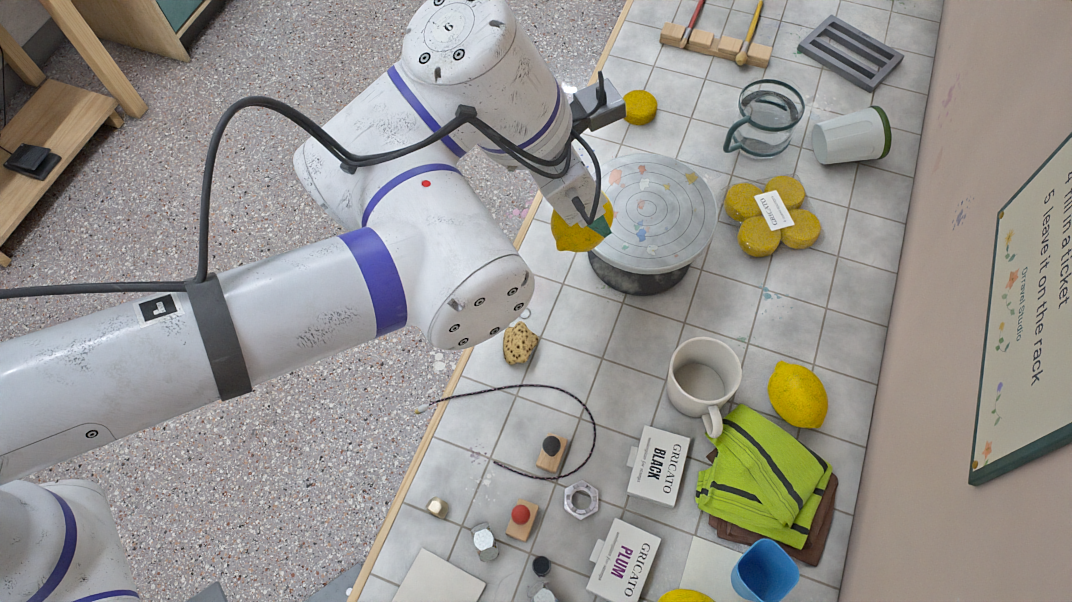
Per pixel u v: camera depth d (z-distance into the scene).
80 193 2.400
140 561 1.839
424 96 0.603
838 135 1.194
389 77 0.618
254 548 1.846
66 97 2.477
